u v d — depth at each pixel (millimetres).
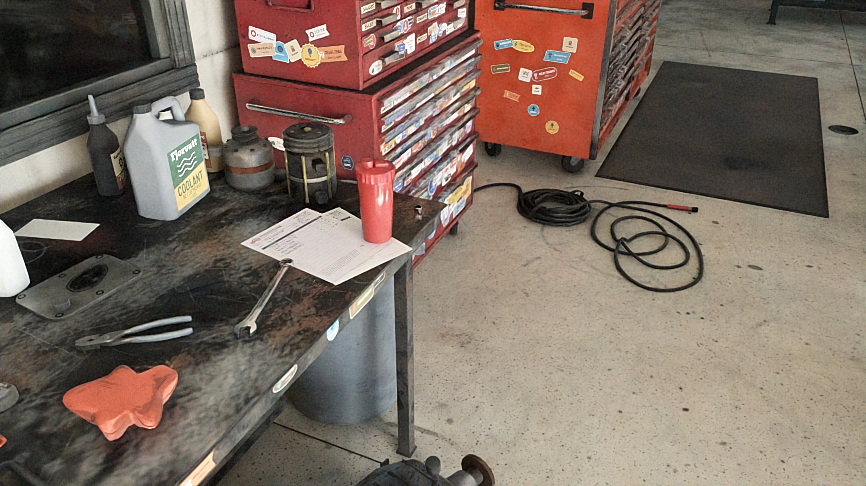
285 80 2274
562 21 3534
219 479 1860
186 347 1248
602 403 2366
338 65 2172
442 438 2224
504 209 3609
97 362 1212
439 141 2685
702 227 3449
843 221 3509
